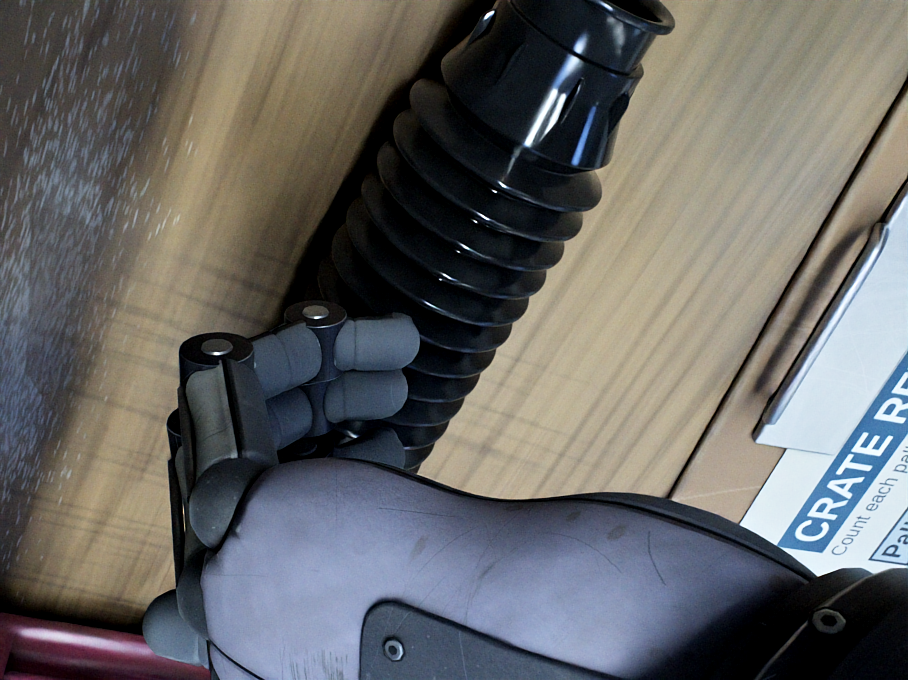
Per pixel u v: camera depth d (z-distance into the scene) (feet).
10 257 0.889
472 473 1.092
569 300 0.972
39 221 0.871
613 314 0.987
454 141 0.723
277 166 0.863
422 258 0.756
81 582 1.129
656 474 1.119
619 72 0.710
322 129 0.847
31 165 0.842
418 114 0.737
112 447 1.022
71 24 0.779
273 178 0.869
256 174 0.865
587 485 1.119
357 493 0.482
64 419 0.996
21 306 0.918
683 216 0.930
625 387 1.042
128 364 0.966
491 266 0.778
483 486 1.104
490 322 0.792
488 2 0.799
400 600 0.457
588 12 0.682
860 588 0.391
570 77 0.698
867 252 0.906
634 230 0.934
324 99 0.832
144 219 0.880
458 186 0.734
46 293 0.913
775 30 0.836
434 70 0.827
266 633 0.495
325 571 0.472
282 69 0.815
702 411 1.072
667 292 0.978
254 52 0.805
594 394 1.044
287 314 0.678
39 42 0.785
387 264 0.776
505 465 1.089
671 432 1.085
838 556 1.207
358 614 0.465
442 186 0.731
